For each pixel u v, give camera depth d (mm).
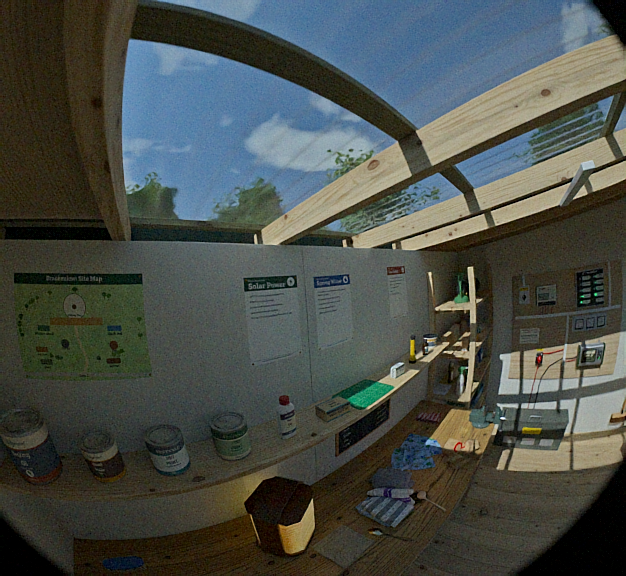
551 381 1036
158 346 557
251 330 728
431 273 1475
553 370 1043
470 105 294
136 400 484
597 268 774
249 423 661
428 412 1159
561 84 129
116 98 197
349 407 718
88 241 482
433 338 1212
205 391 607
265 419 696
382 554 280
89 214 509
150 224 709
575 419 638
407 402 1226
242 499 563
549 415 855
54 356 369
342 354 940
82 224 577
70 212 464
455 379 1483
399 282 1269
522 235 1488
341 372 924
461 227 1202
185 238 851
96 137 196
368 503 525
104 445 311
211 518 471
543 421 846
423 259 1511
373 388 869
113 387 455
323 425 648
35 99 140
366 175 520
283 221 818
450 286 1828
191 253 656
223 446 475
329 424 650
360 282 1062
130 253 552
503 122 248
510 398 1370
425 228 910
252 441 572
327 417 666
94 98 145
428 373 1413
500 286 1677
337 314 951
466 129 311
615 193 450
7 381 243
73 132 236
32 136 192
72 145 260
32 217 407
